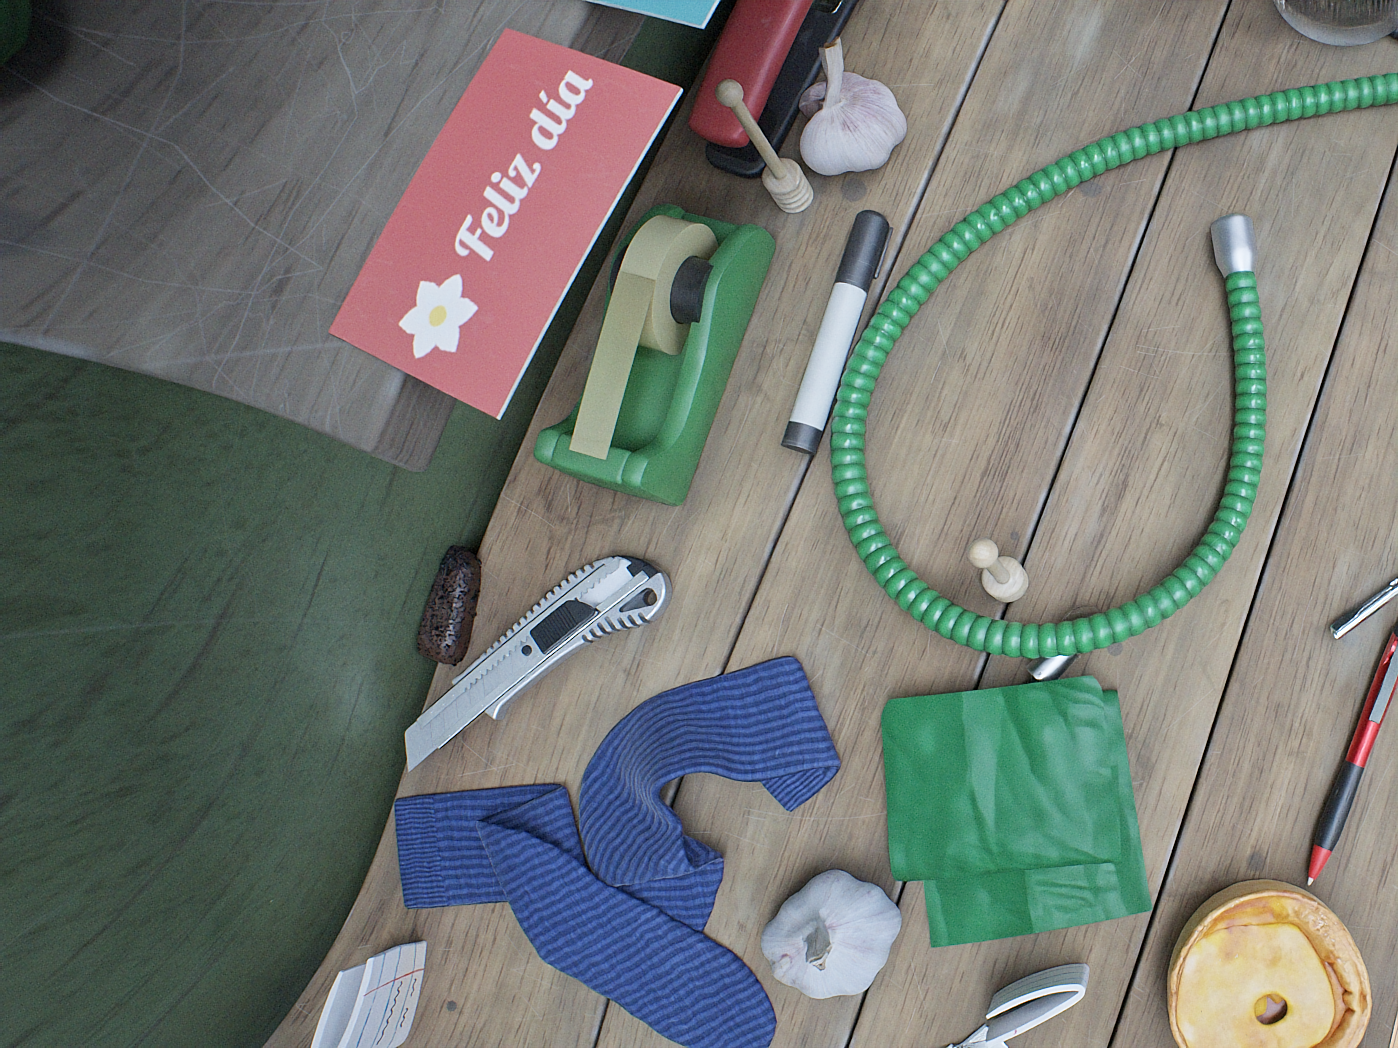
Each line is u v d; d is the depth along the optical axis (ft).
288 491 1.285
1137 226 1.915
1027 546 1.801
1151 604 1.661
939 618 1.666
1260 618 1.782
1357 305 1.904
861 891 1.569
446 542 1.695
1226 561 1.799
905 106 1.941
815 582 1.759
